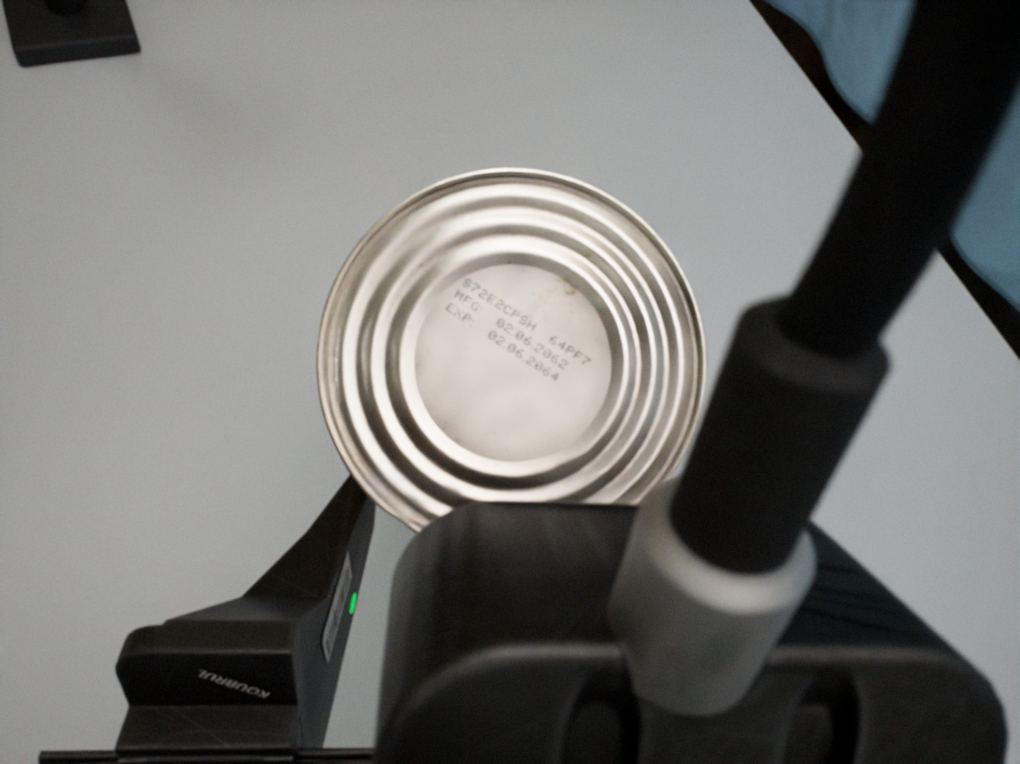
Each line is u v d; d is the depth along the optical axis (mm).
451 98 452
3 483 307
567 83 476
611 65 492
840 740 56
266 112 421
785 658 52
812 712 56
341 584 165
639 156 458
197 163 396
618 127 467
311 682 150
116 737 275
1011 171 433
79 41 404
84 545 302
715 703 50
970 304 453
